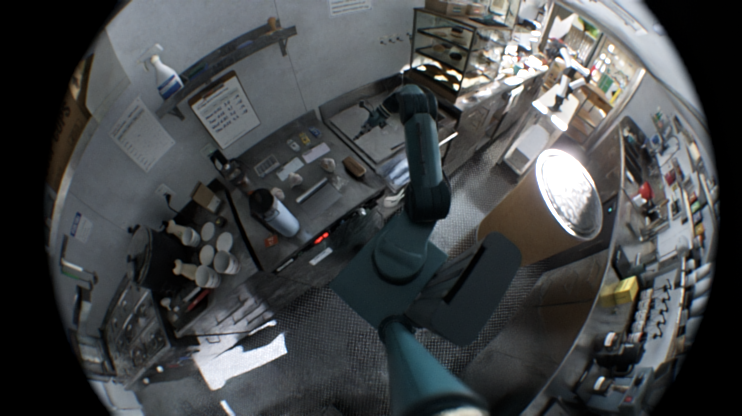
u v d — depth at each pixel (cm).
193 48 35.4
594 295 61.5
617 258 63.5
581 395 35.6
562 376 45.7
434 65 106.9
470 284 29.4
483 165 200.4
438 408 6.5
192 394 92.1
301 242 74.8
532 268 154.1
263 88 71.4
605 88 355.1
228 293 67.5
